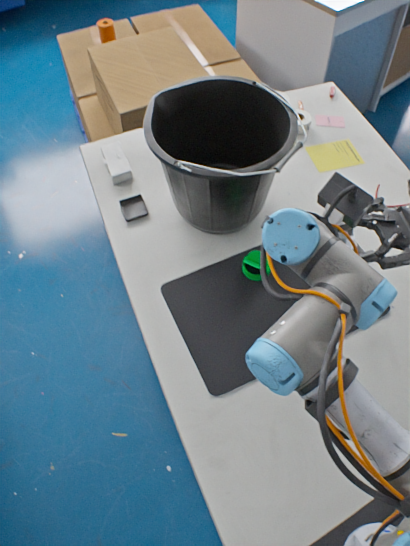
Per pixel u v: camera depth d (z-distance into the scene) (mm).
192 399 929
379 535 685
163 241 1128
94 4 3304
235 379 948
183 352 981
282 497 831
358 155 1293
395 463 438
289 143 934
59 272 2036
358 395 454
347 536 752
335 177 633
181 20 2233
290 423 905
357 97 2416
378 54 2243
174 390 938
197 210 1046
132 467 1616
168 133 1075
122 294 1984
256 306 1035
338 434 442
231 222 1080
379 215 792
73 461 1619
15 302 1955
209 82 1049
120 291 1991
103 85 1583
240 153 1198
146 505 1547
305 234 494
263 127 1094
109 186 1219
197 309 1030
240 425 902
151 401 1746
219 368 960
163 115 1036
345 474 400
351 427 417
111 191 1210
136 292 1054
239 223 1099
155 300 1044
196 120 1118
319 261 504
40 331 1887
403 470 435
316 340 458
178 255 1107
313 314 468
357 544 715
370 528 725
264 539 791
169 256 1106
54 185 2304
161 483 1589
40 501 1539
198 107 1093
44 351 1841
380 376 956
